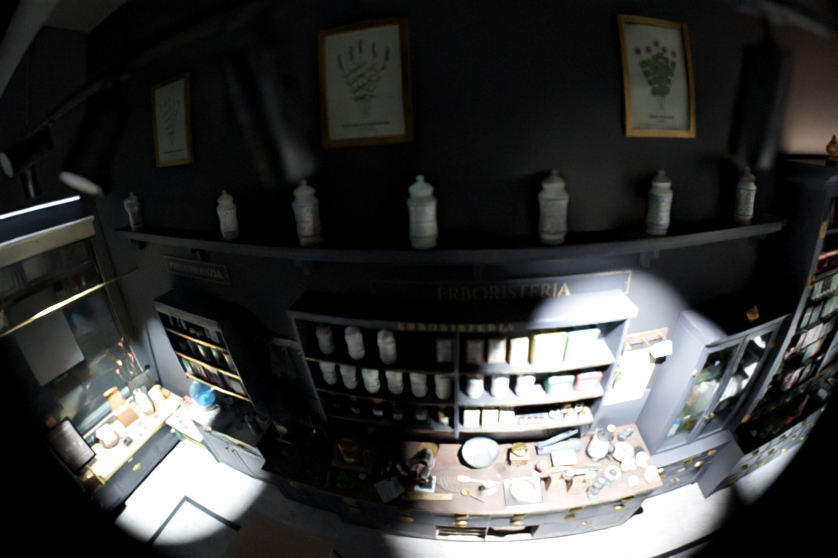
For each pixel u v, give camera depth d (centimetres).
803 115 100.9
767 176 115.1
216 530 114.6
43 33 119.4
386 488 136.6
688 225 124.8
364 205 155.1
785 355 98.9
